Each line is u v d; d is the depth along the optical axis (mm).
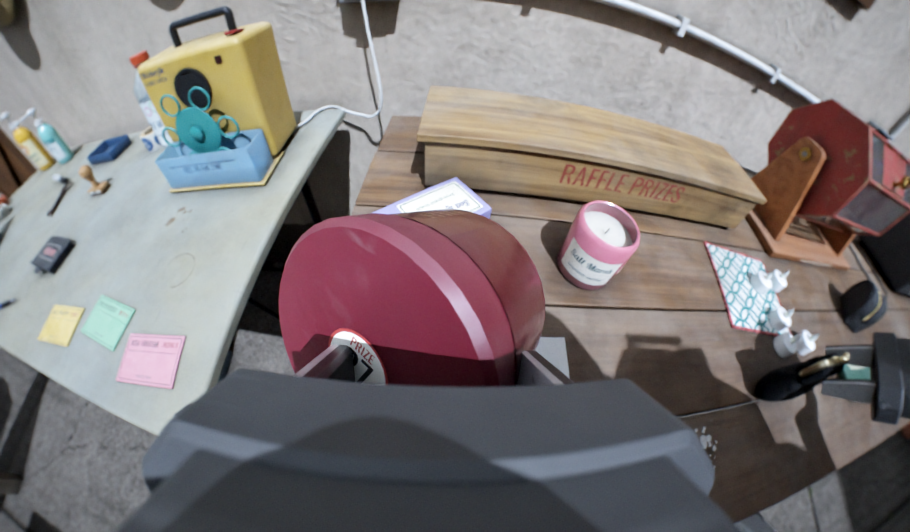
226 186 418
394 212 351
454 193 377
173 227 369
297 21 457
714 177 375
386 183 443
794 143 380
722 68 448
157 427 209
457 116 386
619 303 343
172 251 342
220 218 385
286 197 416
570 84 559
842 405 239
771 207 437
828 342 309
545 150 360
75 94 459
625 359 299
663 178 377
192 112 331
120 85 483
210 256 343
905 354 118
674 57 462
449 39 503
